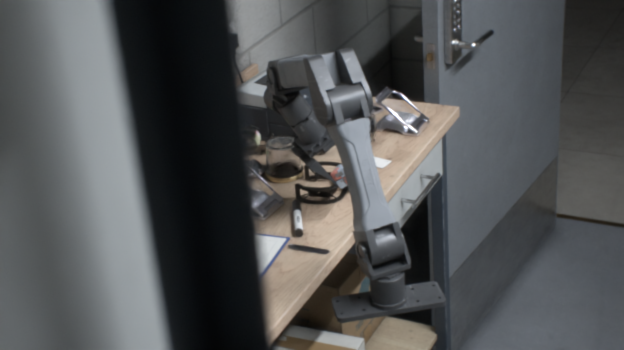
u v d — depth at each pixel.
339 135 1.788
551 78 3.428
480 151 3.018
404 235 3.815
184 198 0.470
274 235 2.114
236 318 0.498
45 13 0.418
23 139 0.416
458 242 3.005
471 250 3.105
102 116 0.460
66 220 0.448
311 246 2.063
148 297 0.514
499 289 3.380
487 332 3.250
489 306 3.328
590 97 4.787
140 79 0.427
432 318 3.052
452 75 2.745
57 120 0.433
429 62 2.670
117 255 0.485
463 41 2.669
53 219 0.440
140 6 0.420
